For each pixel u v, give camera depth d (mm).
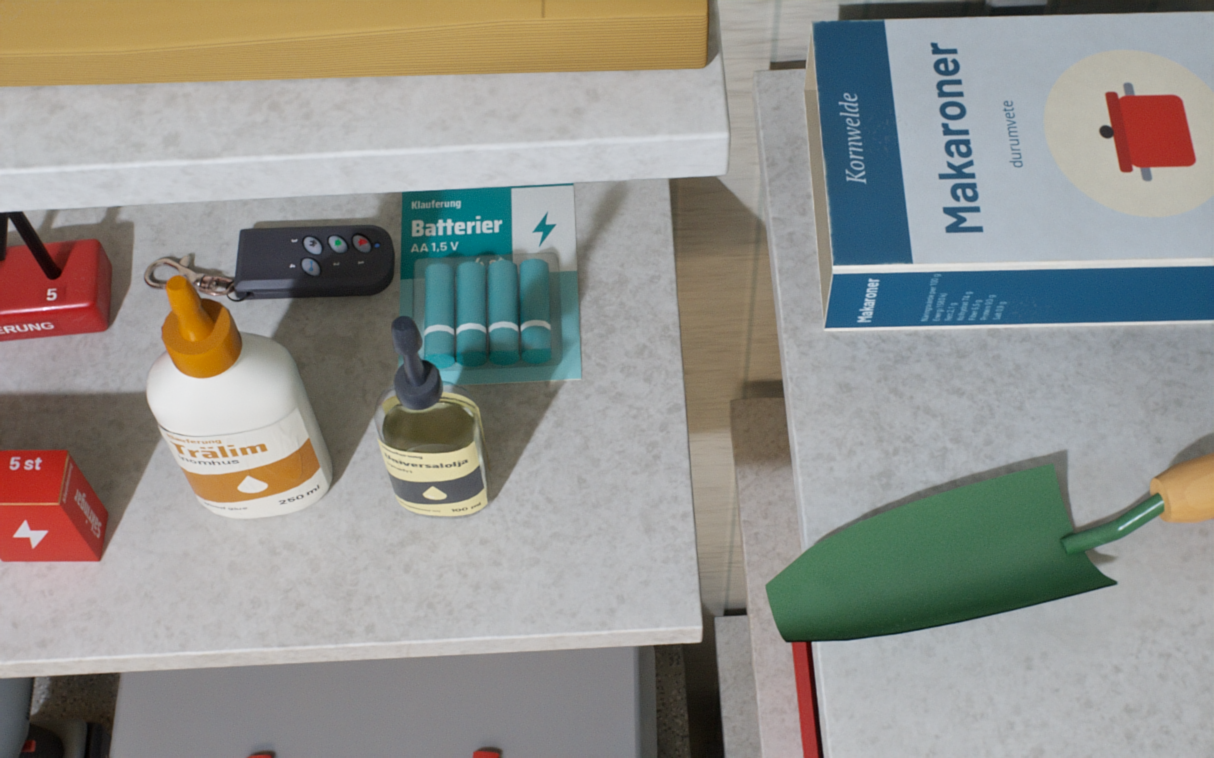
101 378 793
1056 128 718
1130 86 729
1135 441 696
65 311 785
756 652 990
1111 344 719
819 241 747
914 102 727
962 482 688
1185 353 716
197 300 628
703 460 1185
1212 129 716
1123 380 710
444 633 725
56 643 727
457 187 443
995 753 632
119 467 769
